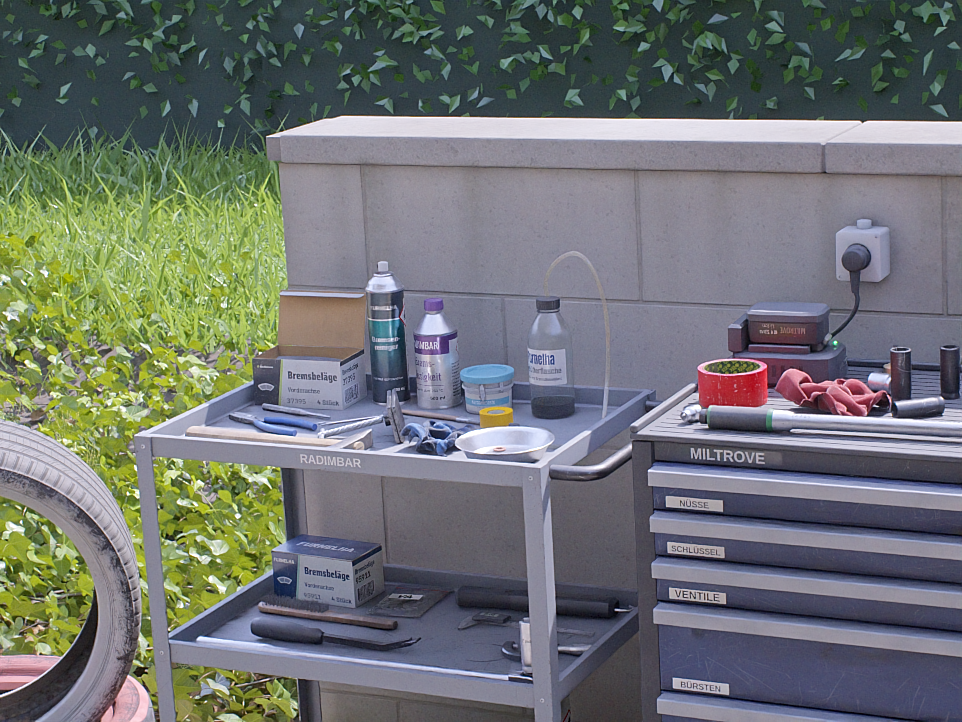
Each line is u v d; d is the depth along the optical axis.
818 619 3.273
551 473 3.429
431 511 4.099
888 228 3.621
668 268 3.797
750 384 3.420
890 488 3.159
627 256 3.823
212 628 3.912
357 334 3.975
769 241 3.712
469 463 3.455
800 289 3.708
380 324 3.883
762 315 3.539
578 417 3.778
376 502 4.144
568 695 3.931
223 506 6.216
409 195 3.970
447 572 4.037
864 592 3.205
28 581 5.483
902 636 3.197
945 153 3.545
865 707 3.274
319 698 4.231
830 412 3.385
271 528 5.755
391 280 3.879
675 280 3.797
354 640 3.784
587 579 3.997
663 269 3.801
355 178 4.007
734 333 3.553
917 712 3.242
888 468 3.190
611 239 3.828
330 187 4.032
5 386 7.538
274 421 3.835
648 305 3.828
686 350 3.818
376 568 4.027
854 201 3.636
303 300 4.016
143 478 3.713
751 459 3.274
